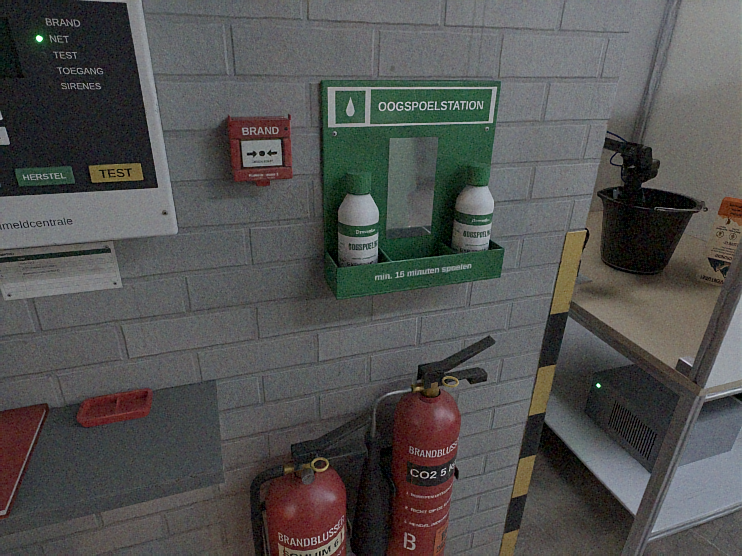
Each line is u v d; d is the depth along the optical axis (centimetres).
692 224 220.4
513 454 129.2
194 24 65.8
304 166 78.7
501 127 87.4
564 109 90.2
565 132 92.3
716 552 166.8
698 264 191.3
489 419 120.1
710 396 125.6
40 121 57.1
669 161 227.5
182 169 72.9
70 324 77.1
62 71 55.8
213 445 75.2
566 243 103.8
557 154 93.8
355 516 105.2
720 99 202.2
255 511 91.9
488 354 110.5
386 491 118.7
